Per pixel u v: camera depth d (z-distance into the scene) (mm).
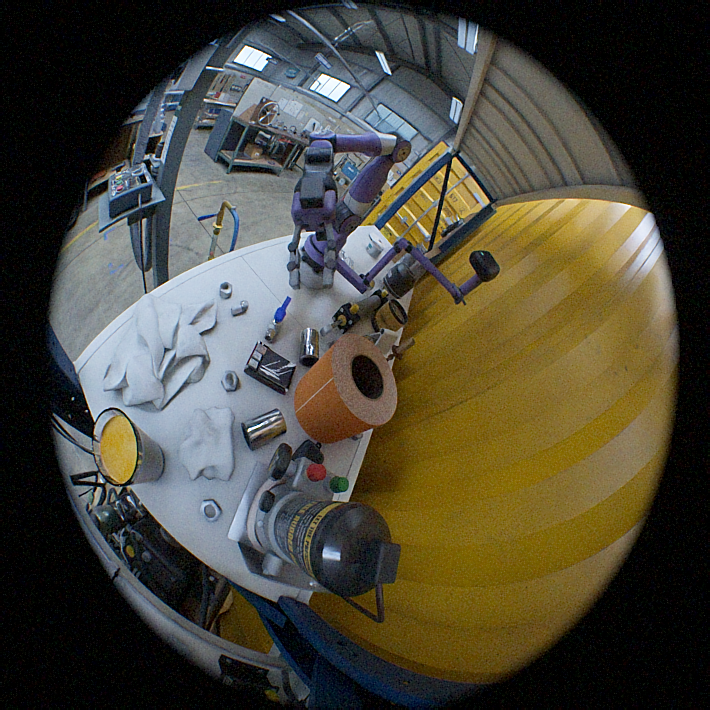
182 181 1117
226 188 1663
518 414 302
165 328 211
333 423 309
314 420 331
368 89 3200
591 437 131
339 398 275
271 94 1191
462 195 2083
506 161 570
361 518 124
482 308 690
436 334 857
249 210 1830
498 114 290
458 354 600
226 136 1374
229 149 1718
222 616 256
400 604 194
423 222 2543
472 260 444
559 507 118
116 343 136
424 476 411
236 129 1447
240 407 296
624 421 73
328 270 230
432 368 672
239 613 265
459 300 521
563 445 181
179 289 269
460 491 295
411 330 1180
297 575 167
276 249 531
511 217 959
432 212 2385
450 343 663
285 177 2981
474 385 435
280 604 152
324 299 592
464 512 244
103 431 53
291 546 120
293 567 196
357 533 114
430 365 683
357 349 347
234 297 368
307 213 212
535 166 381
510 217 966
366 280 583
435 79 2269
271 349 391
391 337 629
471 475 316
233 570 153
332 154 213
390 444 555
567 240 376
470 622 97
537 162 338
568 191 258
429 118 3590
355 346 346
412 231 2656
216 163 1667
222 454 211
